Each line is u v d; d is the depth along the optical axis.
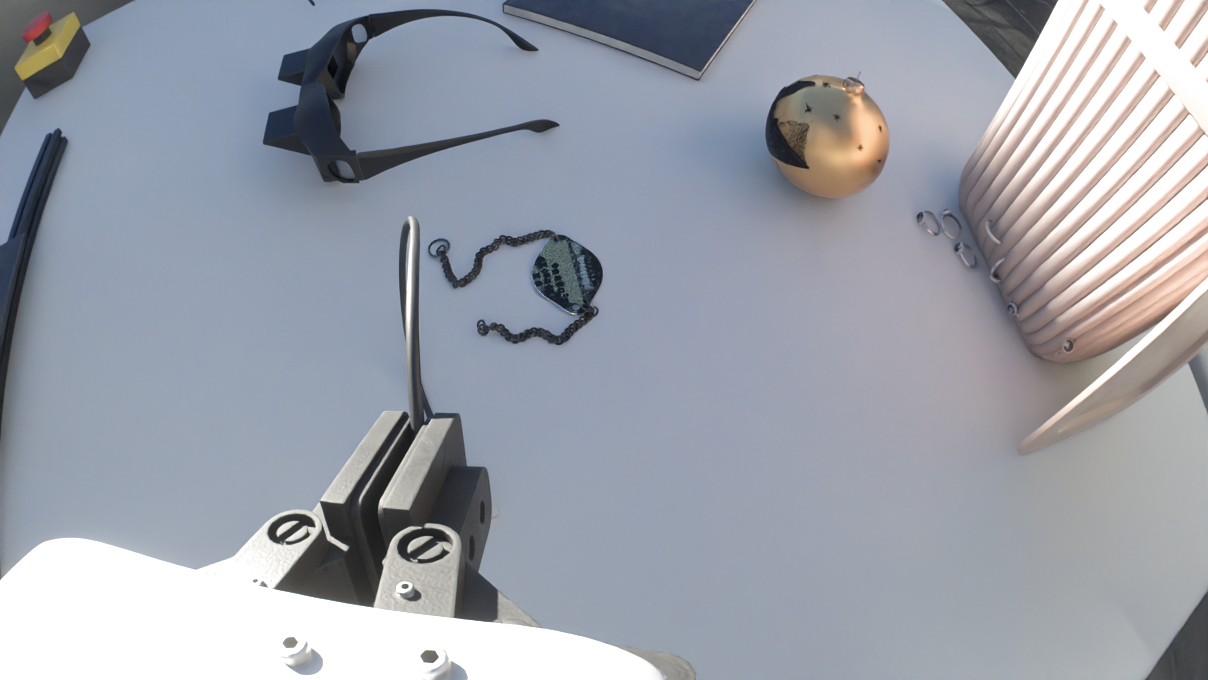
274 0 0.419
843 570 0.250
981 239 0.337
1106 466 0.285
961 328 0.320
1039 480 0.277
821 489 0.268
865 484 0.271
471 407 0.272
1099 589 0.245
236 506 0.235
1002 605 0.242
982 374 0.306
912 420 0.289
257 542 0.081
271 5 0.415
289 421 0.258
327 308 0.287
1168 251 0.181
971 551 0.256
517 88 0.371
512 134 0.350
